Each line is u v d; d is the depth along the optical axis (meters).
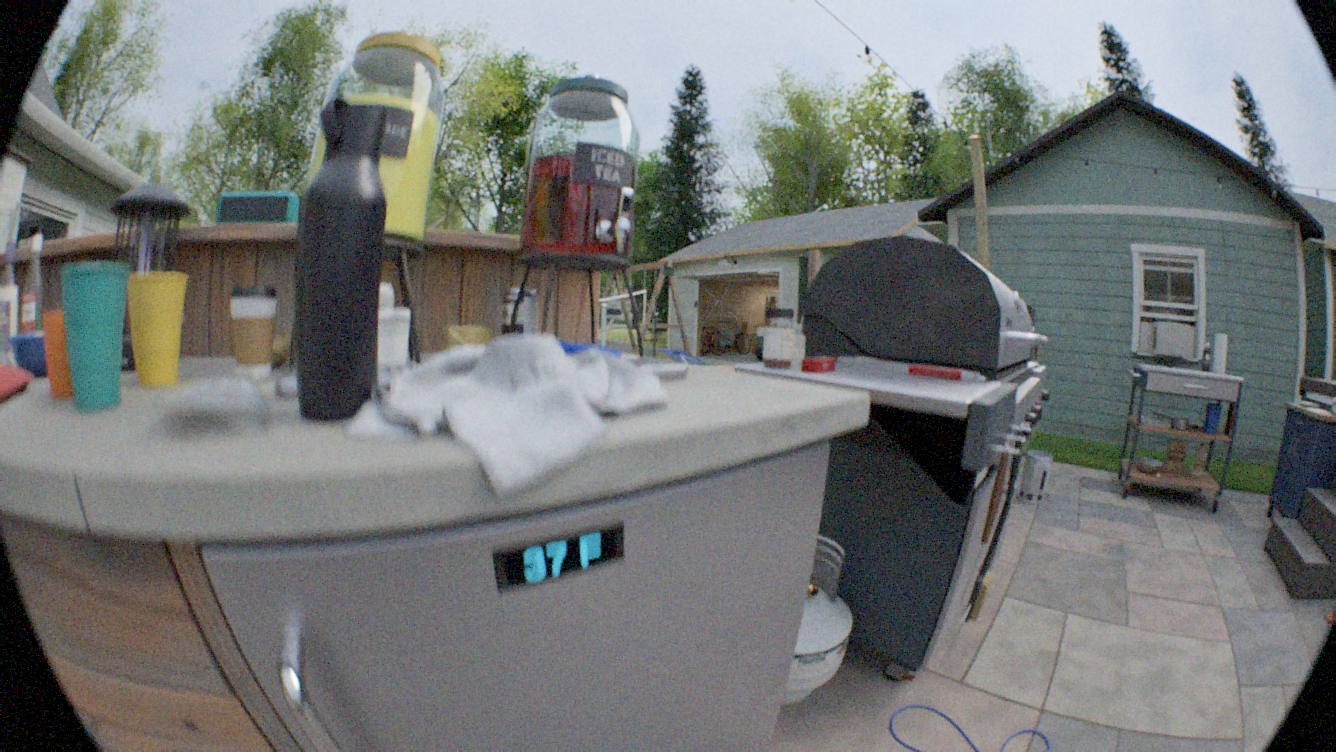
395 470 0.188
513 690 0.247
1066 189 3.209
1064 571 1.238
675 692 0.356
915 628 0.859
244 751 0.099
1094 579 1.103
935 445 0.865
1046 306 3.547
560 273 0.899
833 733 0.758
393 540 0.201
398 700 0.189
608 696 0.303
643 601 0.320
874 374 0.831
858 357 1.028
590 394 0.333
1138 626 0.717
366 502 0.177
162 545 0.105
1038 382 1.146
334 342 0.228
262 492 0.139
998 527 0.662
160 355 0.220
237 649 0.130
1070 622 0.919
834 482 1.090
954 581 0.801
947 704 0.768
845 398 0.458
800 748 0.723
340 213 0.220
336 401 0.232
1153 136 2.198
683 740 0.375
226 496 0.124
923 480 0.891
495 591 0.240
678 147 17.802
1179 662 0.432
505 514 0.232
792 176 24.888
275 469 0.147
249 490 0.133
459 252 0.757
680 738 0.371
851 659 1.041
